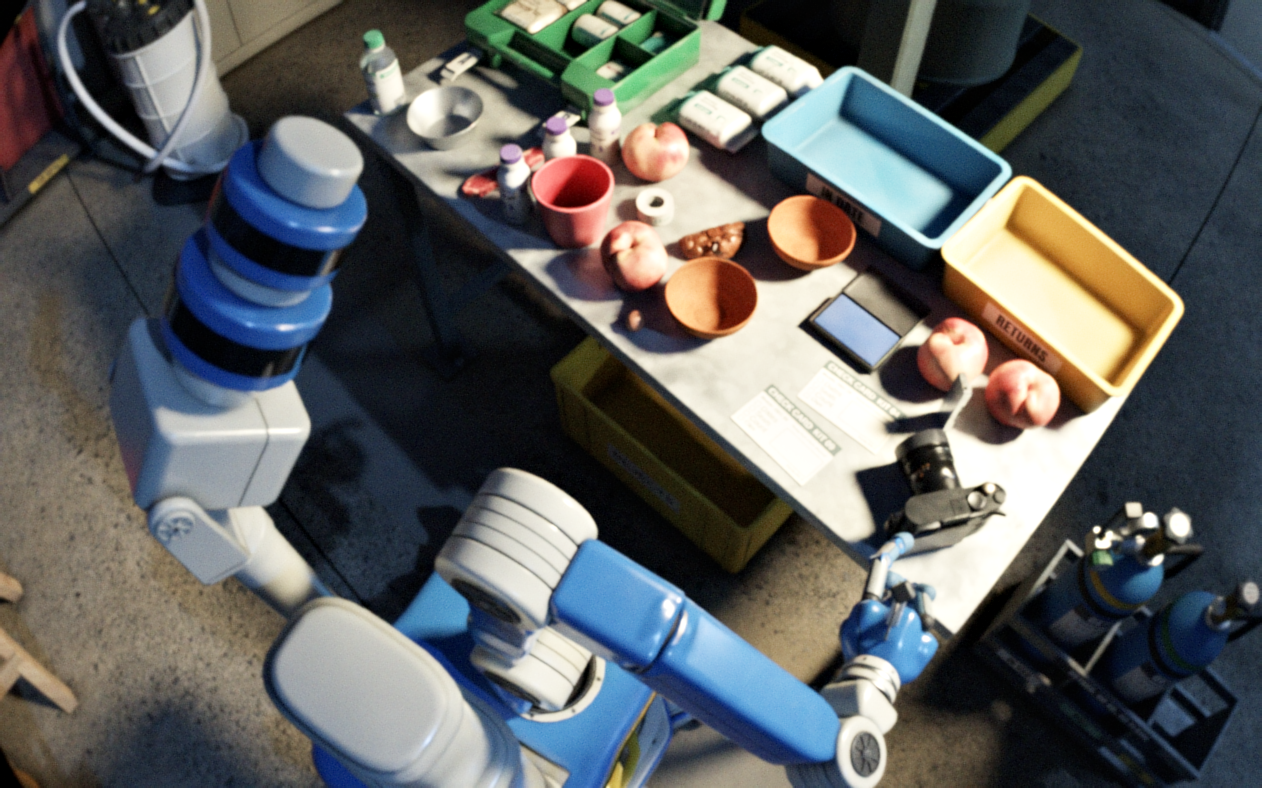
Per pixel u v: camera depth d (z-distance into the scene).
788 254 1.191
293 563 0.676
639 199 1.271
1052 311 1.221
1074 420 1.135
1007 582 1.789
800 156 1.242
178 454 0.445
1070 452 1.111
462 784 0.674
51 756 1.487
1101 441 1.962
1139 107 2.595
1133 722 1.403
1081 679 1.457
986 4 2.073
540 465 1.906
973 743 1.618
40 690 1.568
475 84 1.433
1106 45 2.763
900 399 1.145
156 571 1.746
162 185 2.285
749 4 2.736
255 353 0.433
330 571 1.771
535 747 0.996
